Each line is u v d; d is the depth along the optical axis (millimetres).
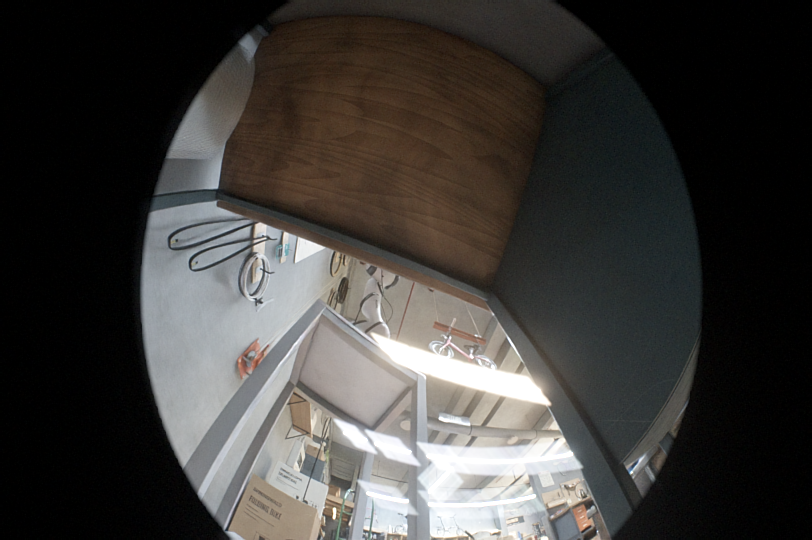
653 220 120
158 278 264
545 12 150
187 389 428
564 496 2689
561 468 3464
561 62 262
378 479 6504
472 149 475
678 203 78
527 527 6723
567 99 302
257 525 598
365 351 643
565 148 321
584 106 243
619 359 152
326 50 344
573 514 1820
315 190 500
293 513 856
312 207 516
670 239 95
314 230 493
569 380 226
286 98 389
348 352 689
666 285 100
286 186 488
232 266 731
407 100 427
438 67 390
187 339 448
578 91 255
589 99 223
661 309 104
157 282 261
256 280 966
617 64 117
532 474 3290
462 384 4541
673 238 90
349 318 4113
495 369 2168
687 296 70
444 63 384
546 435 4520
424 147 474
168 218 267
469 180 503
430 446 5082
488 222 539
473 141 467
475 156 481
